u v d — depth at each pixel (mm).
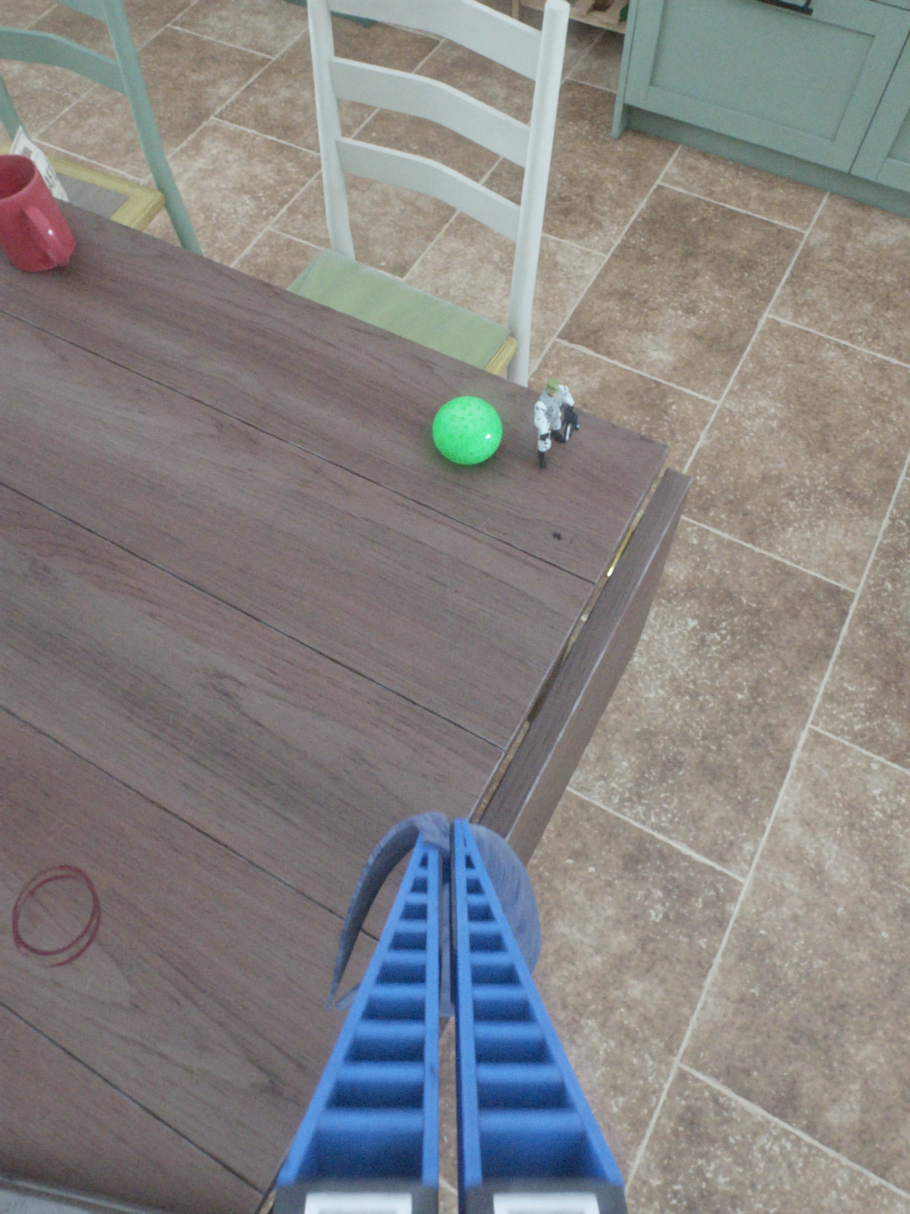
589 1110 143
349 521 791
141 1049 595
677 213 2047
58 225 931
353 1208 125
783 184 2087
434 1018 161
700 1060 1232
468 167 2142
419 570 765
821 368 1817
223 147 2204
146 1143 569
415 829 238
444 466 816
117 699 716
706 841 1375
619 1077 1225
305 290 1281
